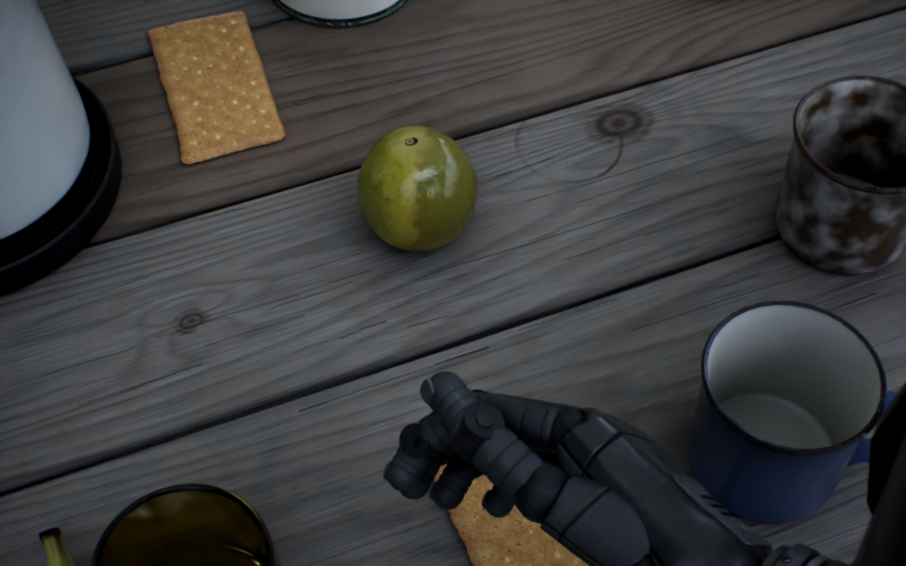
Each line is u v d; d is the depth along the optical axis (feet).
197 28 2.824
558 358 2.330
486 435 1.619
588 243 2.487
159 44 2.792
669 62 2.783
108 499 2.161
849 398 2.112
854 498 2.164
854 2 2.898
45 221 2.400
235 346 2.344
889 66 2.776
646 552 1.559
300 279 2.434
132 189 2.566
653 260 2.463
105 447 2.220
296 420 2.252
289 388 2.292
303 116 2.686
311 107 2.701
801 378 2.199
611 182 2.579
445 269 2.449
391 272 2.445
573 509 1.574
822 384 2.170
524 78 2.753
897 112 2.403
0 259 2.399
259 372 2.311
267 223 2.515
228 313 2.388
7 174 2.277
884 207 2.268
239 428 2.242
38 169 2.328
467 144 2.640
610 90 2.743
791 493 2.035
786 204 2.418
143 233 2.500
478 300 2.406
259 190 2.572
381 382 2.299
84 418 2.254
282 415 2.258
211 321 2.377
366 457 2.209
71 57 2.789
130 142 2.642
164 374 2.308
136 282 2.430
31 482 2.197
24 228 2.369
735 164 2.608
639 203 2.547
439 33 2.836
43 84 2.289
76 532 2.125
